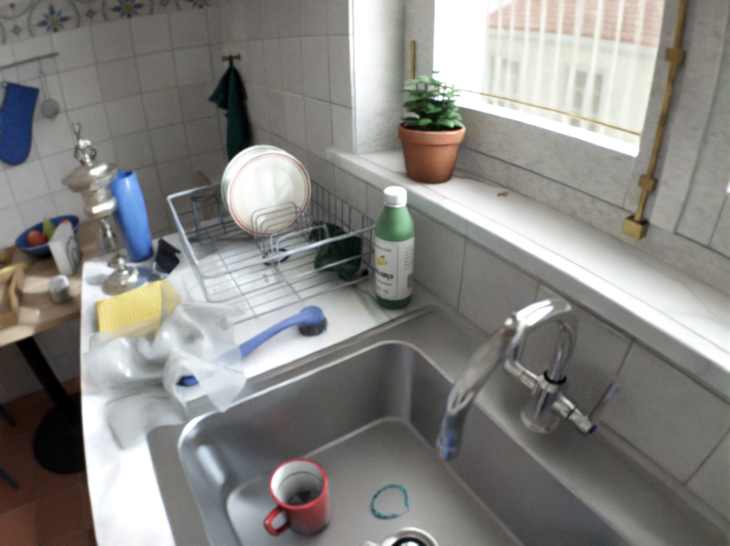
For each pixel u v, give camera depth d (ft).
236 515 1.864
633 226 1.654
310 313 2.181
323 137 3.177
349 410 2.240
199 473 1.702
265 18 3.450
